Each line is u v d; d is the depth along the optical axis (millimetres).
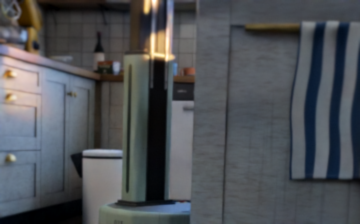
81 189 4635
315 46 1696
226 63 1773
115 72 4885
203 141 1804
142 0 2863
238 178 1805
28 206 3815
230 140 1798
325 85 1695
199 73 1788
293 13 1731
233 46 1773
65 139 4302
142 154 2927
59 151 4239
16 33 4111
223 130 1792
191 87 4723
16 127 3634
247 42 1766
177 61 5327
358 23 1672
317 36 1691
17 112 3636
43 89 3930
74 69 4330
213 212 1818
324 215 1776
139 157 2923
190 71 5128
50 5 5315
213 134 1797
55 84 4120
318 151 1711
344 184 1759
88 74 4586
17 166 3671
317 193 1773
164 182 3036
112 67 4860
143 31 2877
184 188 4805
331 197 1768
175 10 5289
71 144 4408
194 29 5280
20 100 3644
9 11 4847
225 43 1768
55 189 4208
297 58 1700
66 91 4276
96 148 4922
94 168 4077
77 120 4515
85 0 5171
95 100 4887
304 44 1693
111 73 4869
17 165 3670
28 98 3740
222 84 1780
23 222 3914
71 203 4646
